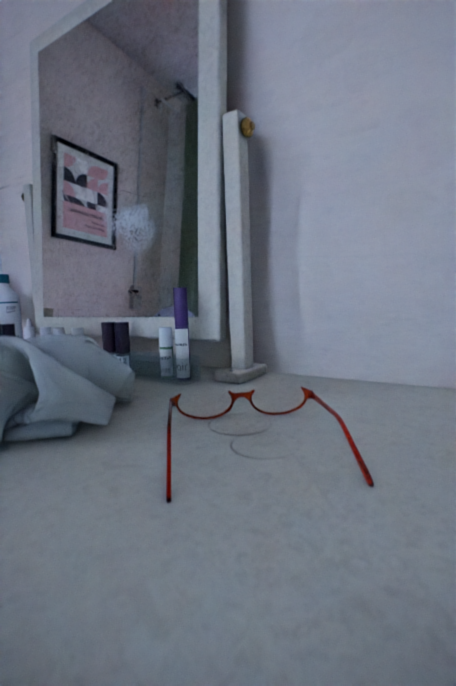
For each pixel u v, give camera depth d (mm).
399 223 439
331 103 465
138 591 142
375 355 470
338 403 375
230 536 172
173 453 267
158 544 169
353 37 444
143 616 131
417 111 417
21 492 219
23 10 779
